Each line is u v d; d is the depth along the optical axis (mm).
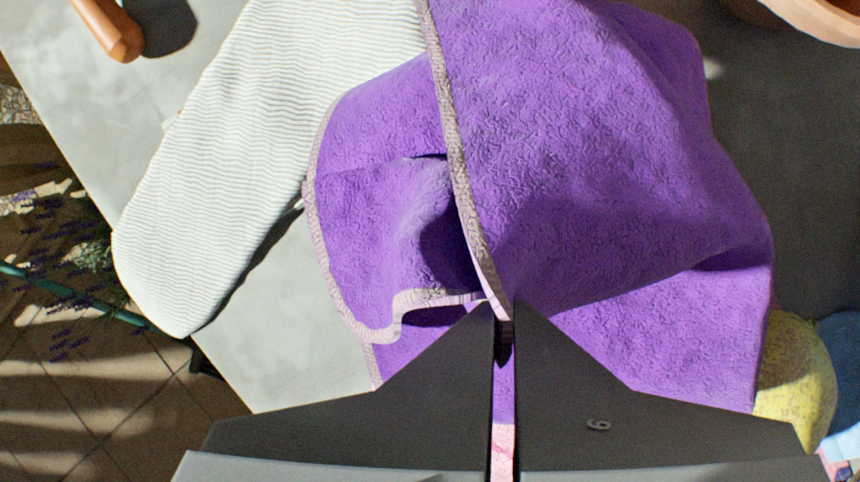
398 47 261
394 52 262
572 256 129
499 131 143
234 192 291
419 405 85
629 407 80
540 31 158
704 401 175
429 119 176
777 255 263
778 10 175
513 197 128
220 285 303
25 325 1332
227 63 281
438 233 145
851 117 247
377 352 193
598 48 153
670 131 144
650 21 169
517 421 82
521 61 155
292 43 276
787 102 252
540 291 130
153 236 305
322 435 78
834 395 212
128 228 307
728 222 140
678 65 168
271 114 279
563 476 66
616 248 133
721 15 252
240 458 71
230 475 69
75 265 971
